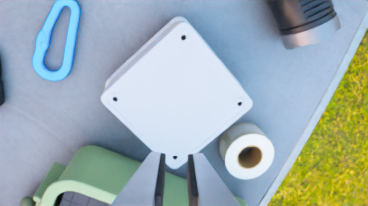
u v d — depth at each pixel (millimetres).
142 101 236
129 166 280
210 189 81
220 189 81
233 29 272
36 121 284
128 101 235
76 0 249
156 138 248
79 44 263
